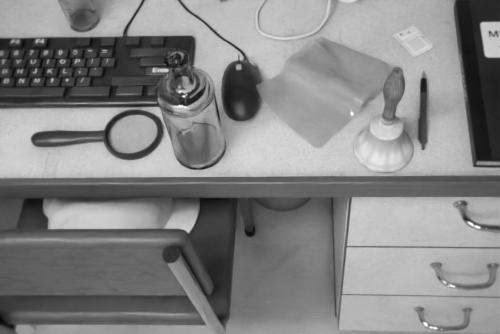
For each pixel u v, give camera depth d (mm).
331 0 1036
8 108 960
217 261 1112
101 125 929
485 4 982
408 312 1301
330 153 873
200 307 895
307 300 1544
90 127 929
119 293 931
